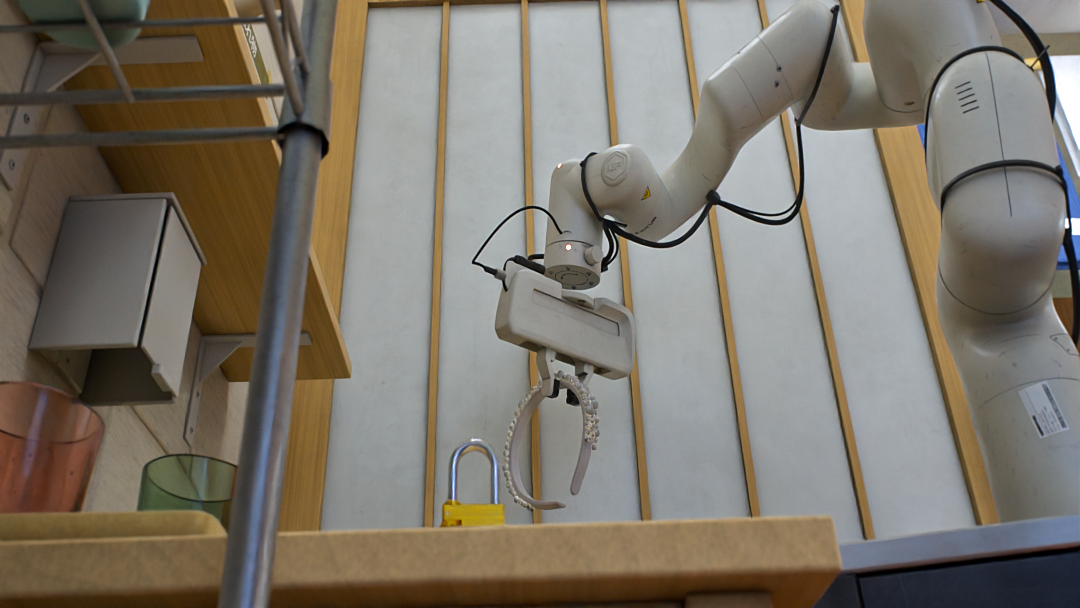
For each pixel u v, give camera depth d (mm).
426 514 1172
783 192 1421
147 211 758
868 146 1462
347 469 1212
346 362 1132
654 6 1622
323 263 1353
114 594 401
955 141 762
